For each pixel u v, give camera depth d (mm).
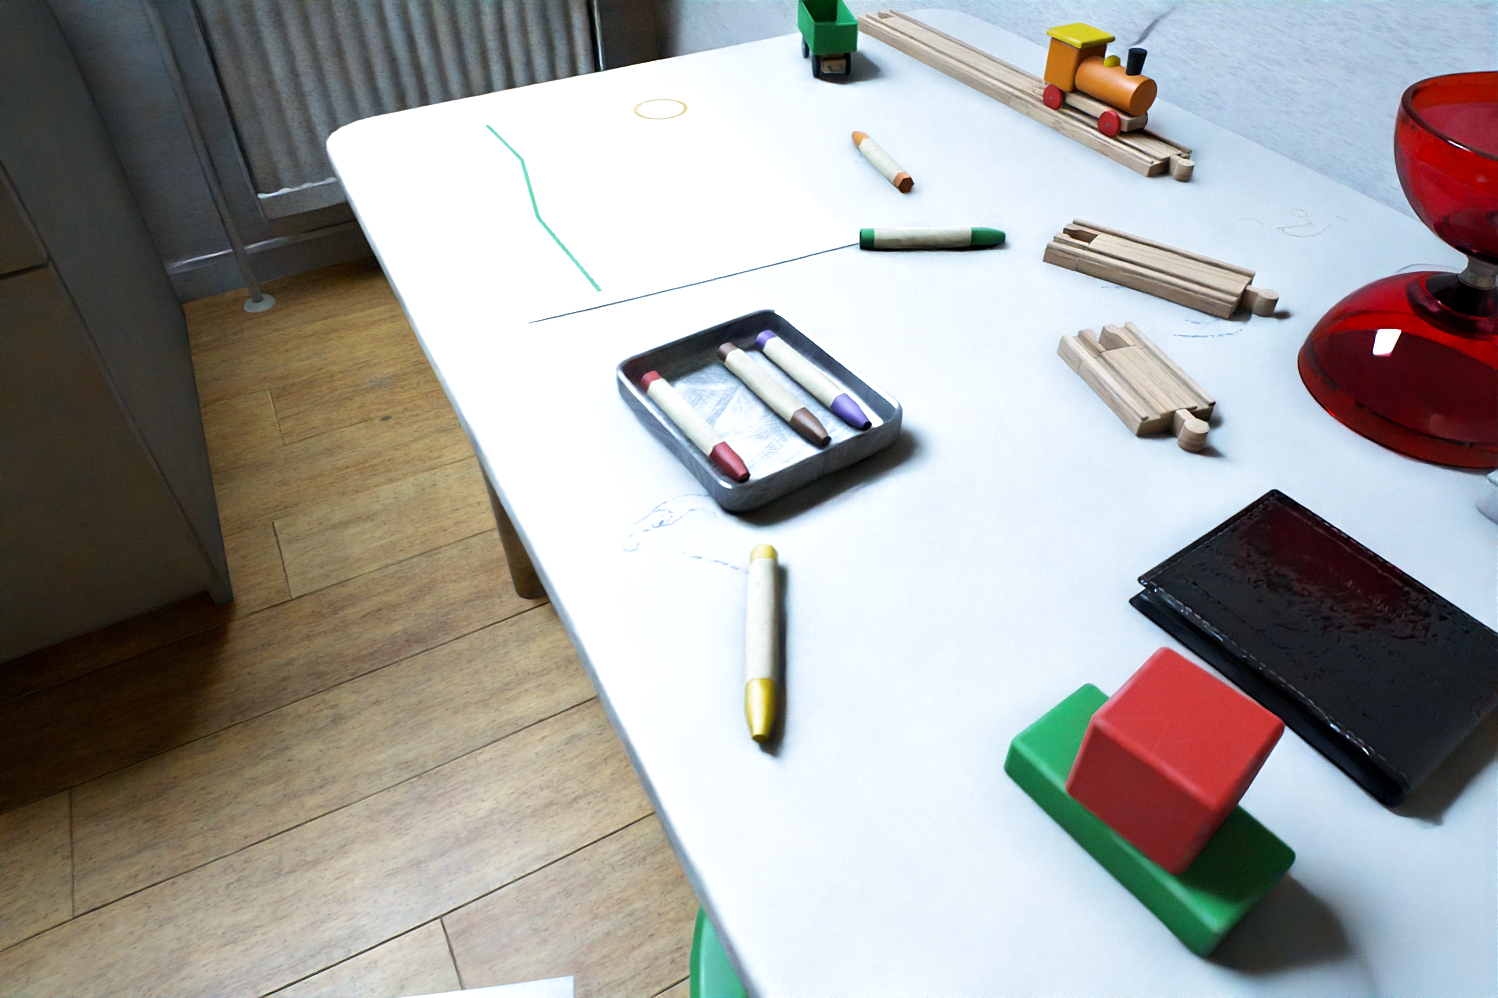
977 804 313
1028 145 692
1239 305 530
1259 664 334
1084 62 679
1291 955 274
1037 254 577
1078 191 637
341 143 713
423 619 1022
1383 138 632
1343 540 377
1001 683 348
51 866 816
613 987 746
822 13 819
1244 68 708
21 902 793
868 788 318
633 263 576
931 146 693
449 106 763
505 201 637
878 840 304
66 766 890
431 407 1296
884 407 451
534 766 890
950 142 698
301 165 1370
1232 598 356
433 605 1036
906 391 479
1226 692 272
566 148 698
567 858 824
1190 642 358
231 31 1226
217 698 950
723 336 498
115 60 1276
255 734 919
